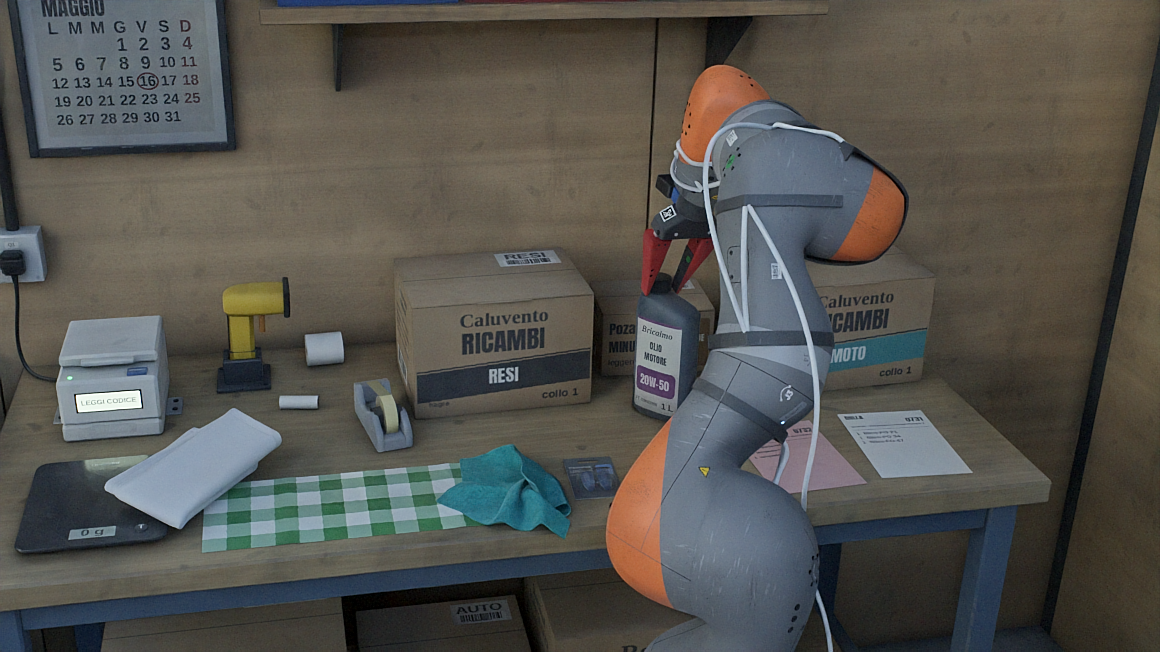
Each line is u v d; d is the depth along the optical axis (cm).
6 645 179.2
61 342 232.8
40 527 182.0
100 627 247.5
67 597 174.9
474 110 232.2
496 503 193.2
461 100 230.9
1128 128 262.7
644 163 243.2
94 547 181.1
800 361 146.6
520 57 230.1
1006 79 252.4
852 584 294.7
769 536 140.9
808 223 149.7
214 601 184.6
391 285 242.0
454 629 239.9
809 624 277.0
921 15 243.3
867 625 300.5
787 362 146.1
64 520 183.7
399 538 184.9
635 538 146.0
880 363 231.2
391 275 241.2
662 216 202.6
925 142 254.1
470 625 241.1
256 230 232.3
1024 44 250.2
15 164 218.9
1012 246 267.9
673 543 142.8
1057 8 248.7
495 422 217.0
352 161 231.1
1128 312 271.5
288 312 221.6
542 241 245.0
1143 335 267.2
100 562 177.8
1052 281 273.5
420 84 228.2
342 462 203.8
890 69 246.3
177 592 178.2
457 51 227.3
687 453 146.4
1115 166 265.6
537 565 194.1
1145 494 270.1
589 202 243.9
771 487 146.2
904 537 292.5
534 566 194.0
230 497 193.2
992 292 271.4
